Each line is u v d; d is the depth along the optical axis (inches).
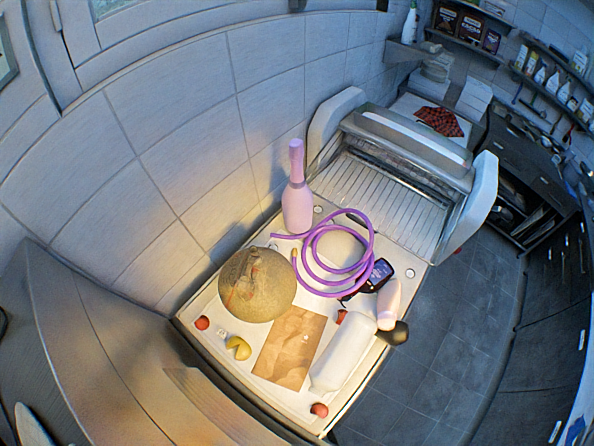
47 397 2.57
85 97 8.22
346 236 27.86
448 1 41.30
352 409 40.66
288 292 19.84
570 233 36.12
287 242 27.35
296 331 21.40
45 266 7.59
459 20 44.21
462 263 61.91
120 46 9.05
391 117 30.26
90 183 10.85
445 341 48.73
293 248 26.23
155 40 10.88
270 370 19.02
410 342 49.72
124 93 10.03
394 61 36.44
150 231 17.59
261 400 20.53
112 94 9.36
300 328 21.58
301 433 18.12
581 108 26.94
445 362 45.29
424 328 51.54
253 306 18.41
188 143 16.70
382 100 50.33
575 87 26.48
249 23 14.44
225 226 27.07
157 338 16.52
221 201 24.12
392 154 28.41
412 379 43.87
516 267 59.27
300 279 24.12
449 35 45.56
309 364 19.41
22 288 4.97
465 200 24.23
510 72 44.20
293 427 18.59
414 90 54.14
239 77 16.92
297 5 17.02
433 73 48.76
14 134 4.49
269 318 19.09
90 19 5.88
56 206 8.95
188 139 16.48
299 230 27.15
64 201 9.43
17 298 4.56
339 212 27.16
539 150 43.97
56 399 2.76
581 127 30.81
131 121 11.55
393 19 31.36
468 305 53.91
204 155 18.84
